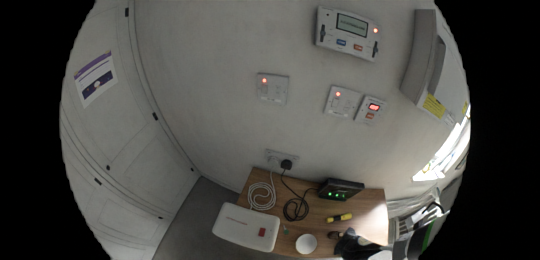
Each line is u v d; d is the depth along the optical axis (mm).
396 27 106
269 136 454
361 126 298
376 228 269
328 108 298
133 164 481
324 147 399
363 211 374
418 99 113
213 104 448
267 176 595
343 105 276
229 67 329
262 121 418
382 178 394
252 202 472
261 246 207
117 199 266
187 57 347
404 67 147
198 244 660
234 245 727
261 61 291
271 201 488
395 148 281
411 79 132
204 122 549
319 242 310
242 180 878
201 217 912
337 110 291
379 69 191
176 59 366
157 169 705
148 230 439
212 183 1259
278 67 288
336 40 182
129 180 421
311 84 286
